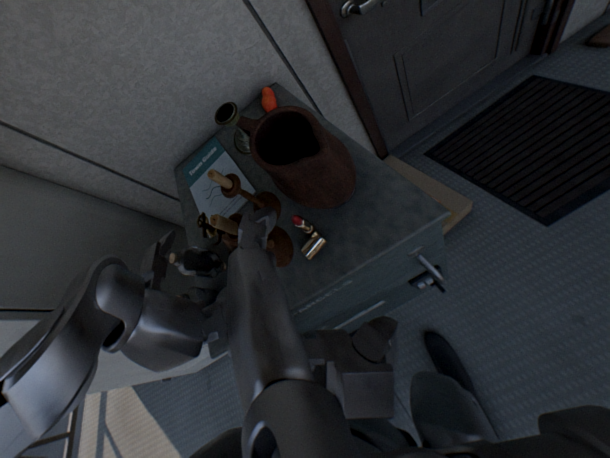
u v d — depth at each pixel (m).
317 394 0.102
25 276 0.408
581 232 0.643
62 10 0.390
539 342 0.594
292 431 0.091
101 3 0.400
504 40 0.825
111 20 0.419
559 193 0.698
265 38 0.526
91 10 0.402
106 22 0.418
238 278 0.160
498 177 0.796
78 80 0.461
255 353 0.123
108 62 0.458
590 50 0.832
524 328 0.617
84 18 0.405
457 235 0.785
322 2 0.501
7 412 0.137
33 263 0.430
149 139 0.592
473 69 0.867
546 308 0.613
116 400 1.219
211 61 0.520
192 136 0.627
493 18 0.741
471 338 0.659
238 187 0.330
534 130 0.804
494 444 0.091
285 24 0.521
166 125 0.582
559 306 0.604
